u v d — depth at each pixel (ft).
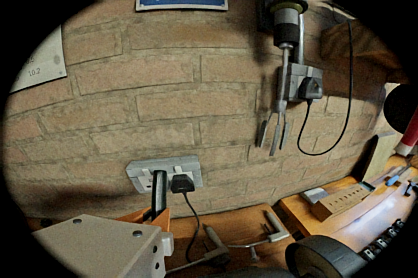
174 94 0.719
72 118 0.636
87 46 0.461
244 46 0.638
